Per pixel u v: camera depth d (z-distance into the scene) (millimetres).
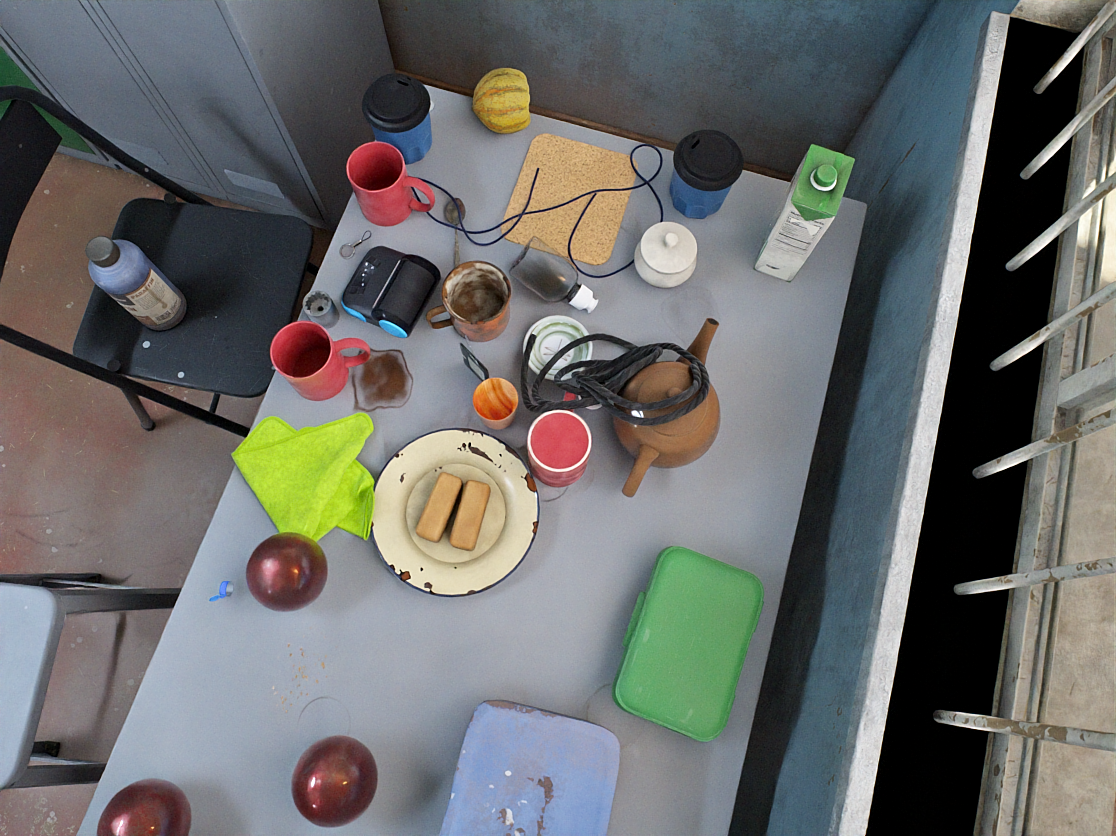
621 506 1099
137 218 1555
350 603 1061
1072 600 823
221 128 1711
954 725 788
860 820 764
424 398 1142
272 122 1624
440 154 1257
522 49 1897
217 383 1459
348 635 1049
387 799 993
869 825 762
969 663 805
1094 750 782
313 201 1906
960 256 934
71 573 1678
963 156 978
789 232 1078
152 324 1456
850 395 1243
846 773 784
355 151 1147
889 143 1471
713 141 1122
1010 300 919
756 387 1148
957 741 784
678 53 1759
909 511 849
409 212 1219
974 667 804
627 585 1068
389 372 1153
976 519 846
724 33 1668
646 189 1240
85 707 1727
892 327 1137
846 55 1624
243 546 1082
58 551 1822
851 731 802
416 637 1049
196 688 1030
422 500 1096
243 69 1479
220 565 1075
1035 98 997
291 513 1073
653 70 1830
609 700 1027
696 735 949
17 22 1562
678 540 1086
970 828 762
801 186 1023
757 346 1166
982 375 892
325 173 1869
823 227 1041
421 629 1052
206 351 1477
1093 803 768
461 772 911
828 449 1275
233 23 1359
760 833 1053
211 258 1531
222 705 1024
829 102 1757
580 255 1204
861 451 1110
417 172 1248
